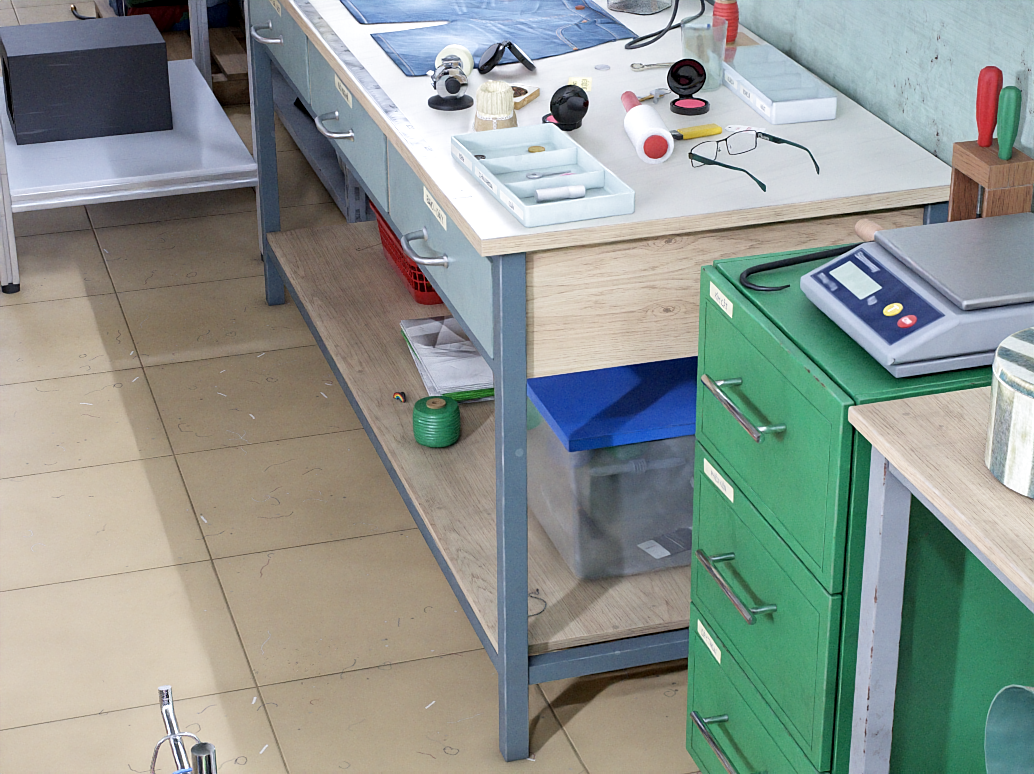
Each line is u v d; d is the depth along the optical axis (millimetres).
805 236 2842
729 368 2598
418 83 3255
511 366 2776
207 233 4914
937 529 2394
